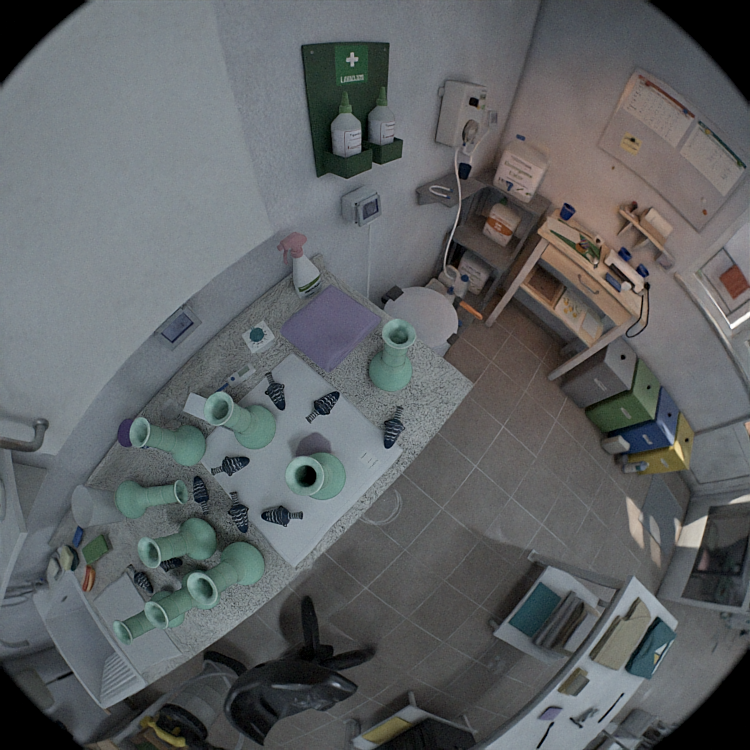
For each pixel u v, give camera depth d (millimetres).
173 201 156
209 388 676
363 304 781
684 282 702
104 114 60
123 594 412
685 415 1042
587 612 760
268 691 594
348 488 590
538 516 1323
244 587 483
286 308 775
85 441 444
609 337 1069
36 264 84
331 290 765
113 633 336
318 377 692
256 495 576
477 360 1714
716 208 339
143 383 546
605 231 958
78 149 63
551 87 580
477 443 1508
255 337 689
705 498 1012
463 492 1400
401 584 1200
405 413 660
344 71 332
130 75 52
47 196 65
